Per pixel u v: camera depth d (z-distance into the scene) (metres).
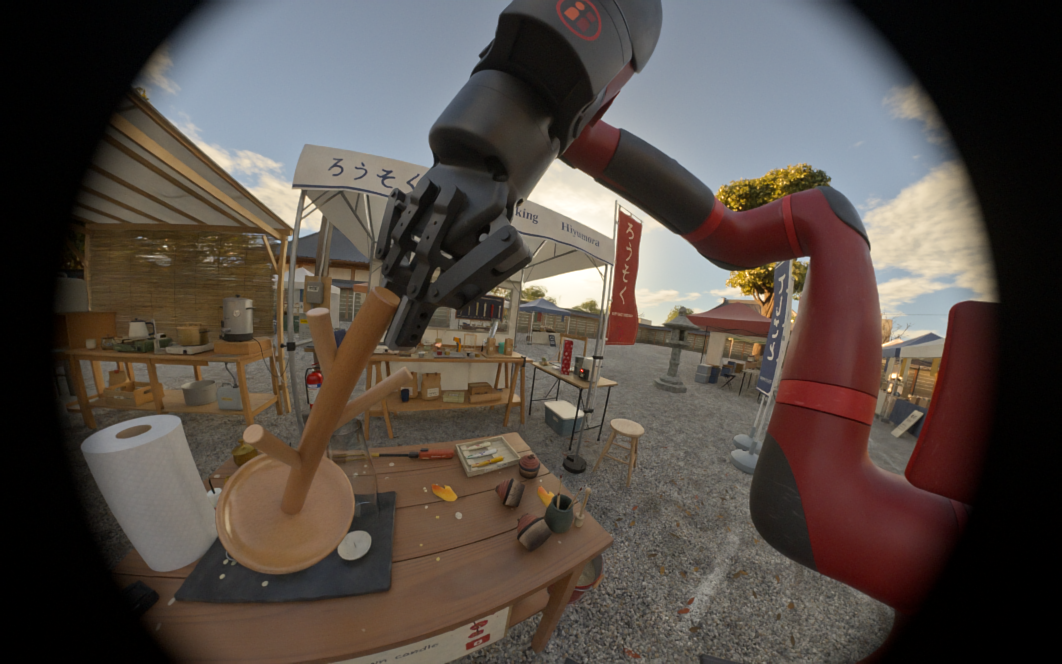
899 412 1.714
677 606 0.556
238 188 0.722
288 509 0.143
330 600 0.160
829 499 0.095
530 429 2.287
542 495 0.460
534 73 0.068
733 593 0.543
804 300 0.167
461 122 0.074
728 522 0.964
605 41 0.051
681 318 4.240
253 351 1.180
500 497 0.417
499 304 2.615
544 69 0.066
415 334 0.127
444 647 0.215
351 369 0.117
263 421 1.342
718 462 1.656
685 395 4.065
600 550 0.323
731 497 1.177
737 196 11.357
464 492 0.446
